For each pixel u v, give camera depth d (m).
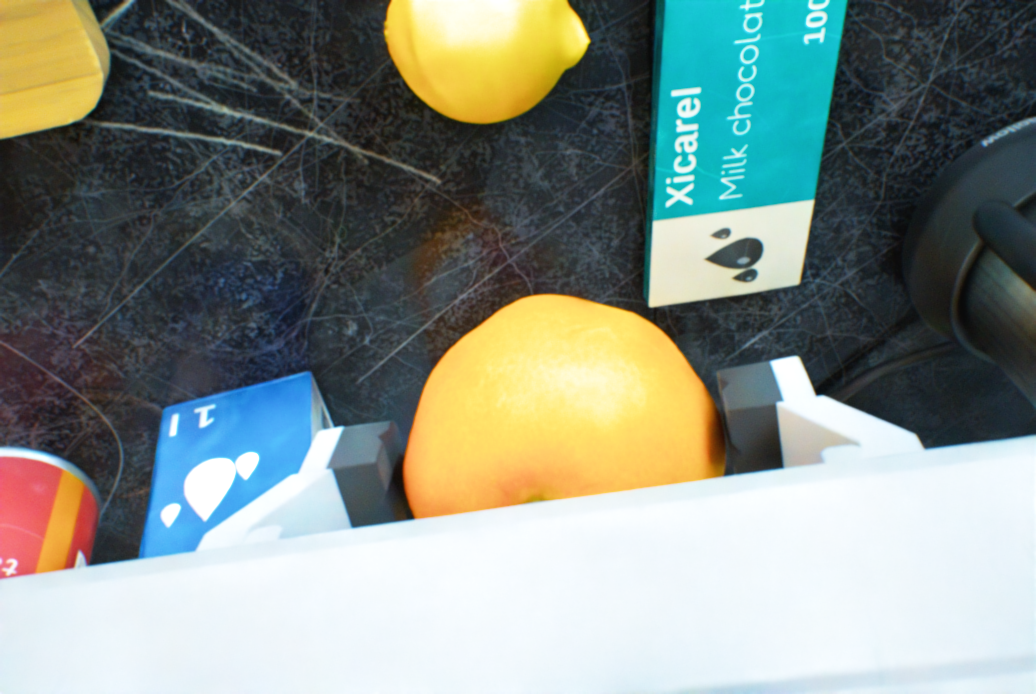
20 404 0.455
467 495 0.168
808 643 0.106
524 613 0.119
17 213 0.401
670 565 0.121
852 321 0.513
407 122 0.406
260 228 0.423
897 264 0.495
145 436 0.478
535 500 0.164
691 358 0.509
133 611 0.136
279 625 0.127
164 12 0.365
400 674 0.115
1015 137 0.438
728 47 0.399
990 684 0.100
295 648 0.122
